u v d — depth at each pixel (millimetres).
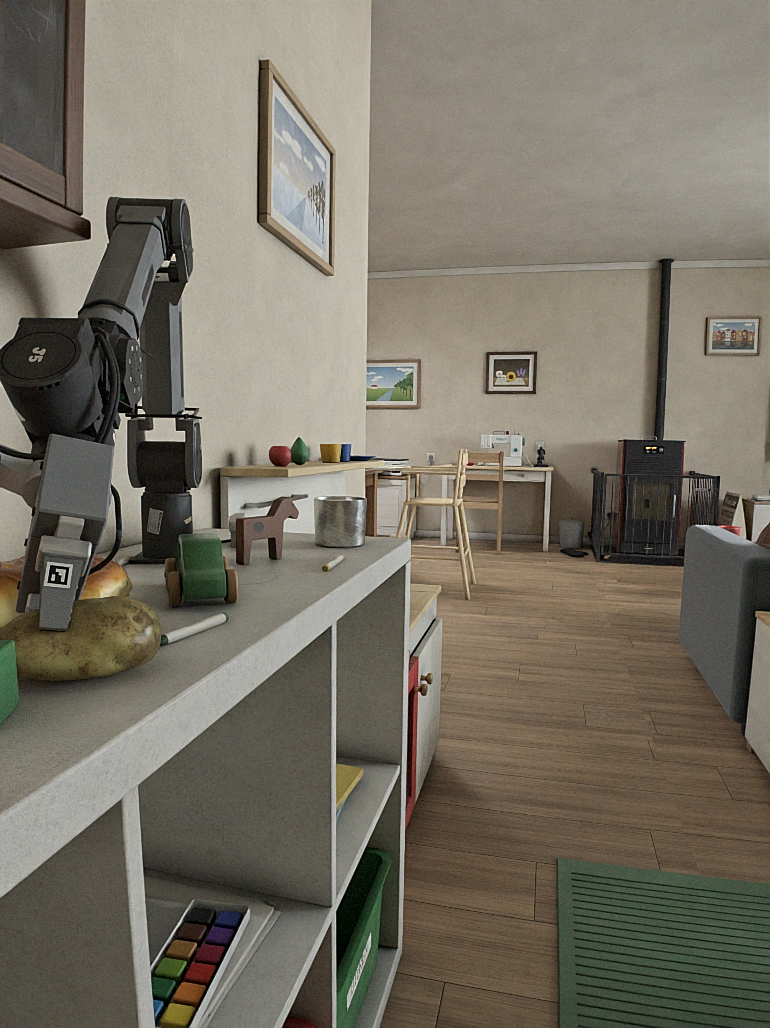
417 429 6358
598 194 4167
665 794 1680
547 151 3566
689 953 1115
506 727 2098
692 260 5550
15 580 509
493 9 2354
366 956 966
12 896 364
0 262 692
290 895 727
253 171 1282
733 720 1996
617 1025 967
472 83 2885
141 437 811
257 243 1319
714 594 2254
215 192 1141
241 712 716
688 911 1225
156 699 376
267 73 1277
